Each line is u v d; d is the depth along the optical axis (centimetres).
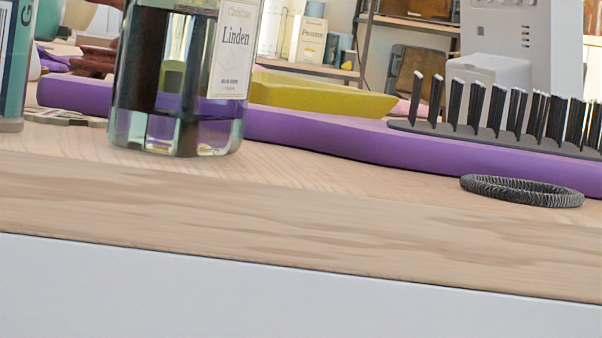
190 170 44.2
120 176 43.8
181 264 44.4
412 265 45.6
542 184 52.4
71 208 43.7
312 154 54.9
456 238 45.7
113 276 44.1
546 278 46.3
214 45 46.2
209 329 44.8
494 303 46.1
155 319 44.5
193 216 44.3
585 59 462.3
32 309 43.8
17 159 43.2
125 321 44.3
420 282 45.8
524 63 62.5
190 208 44.2
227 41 47.0
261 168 47.2
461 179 50.5
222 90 47.3
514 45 64.1
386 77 672.3
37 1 46.8
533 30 61.9
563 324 46.6
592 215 48.3
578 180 53.7
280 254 44.8
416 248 45.5
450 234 45.6
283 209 44.7
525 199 48.3
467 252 45.8
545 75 60.9
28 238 43.6
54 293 43.9
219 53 46.6
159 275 44.3
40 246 43.6
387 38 670.3
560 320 46.5
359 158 54.4
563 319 46.5
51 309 43.9
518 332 46.4
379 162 54.1
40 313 43.9
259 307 44.9
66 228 43.7
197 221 44.3
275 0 644.7
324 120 55.5
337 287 45.2
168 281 44.4
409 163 53.9
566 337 46.6
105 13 326.1
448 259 45.7
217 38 46.3
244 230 44.6
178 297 44.5
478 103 55.4
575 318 46.6
